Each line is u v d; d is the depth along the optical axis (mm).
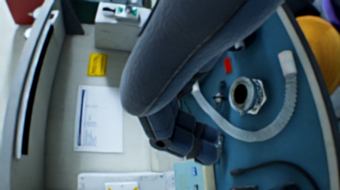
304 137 254
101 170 669
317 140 228
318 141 226
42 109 588
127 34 781
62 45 783
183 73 58
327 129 215
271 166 315
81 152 663
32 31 451
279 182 289
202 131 137
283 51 278
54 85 708
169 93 63
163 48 52
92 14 816
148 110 69
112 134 734
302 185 240
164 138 113
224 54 493
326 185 197
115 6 739
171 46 51
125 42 835
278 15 308
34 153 493
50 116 659
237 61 440
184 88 133
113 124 751
